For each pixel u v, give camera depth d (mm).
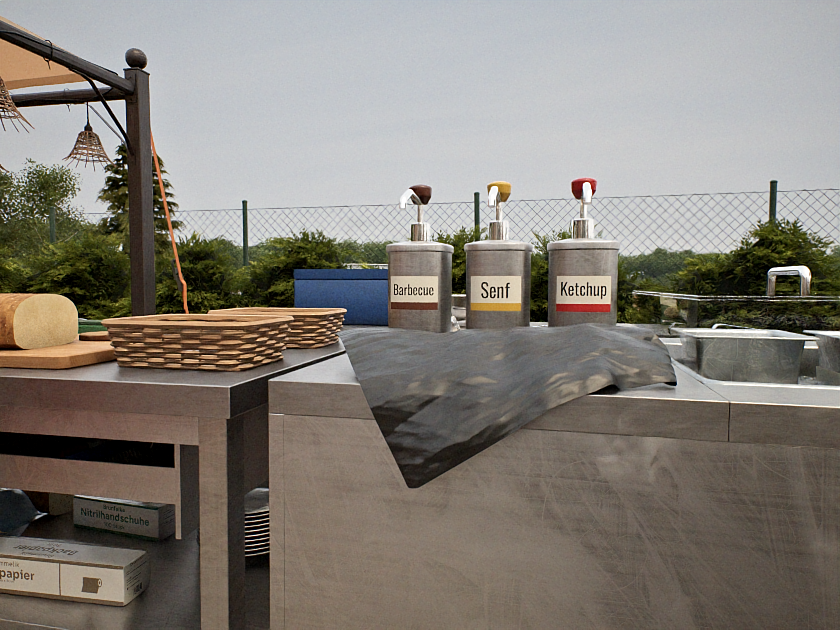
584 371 588
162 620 824
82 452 945
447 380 610
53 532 1115
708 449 548
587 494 576
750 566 545
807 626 536
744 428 539
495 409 575
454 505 610
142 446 1095
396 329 753
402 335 717
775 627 543
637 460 563
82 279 4428
